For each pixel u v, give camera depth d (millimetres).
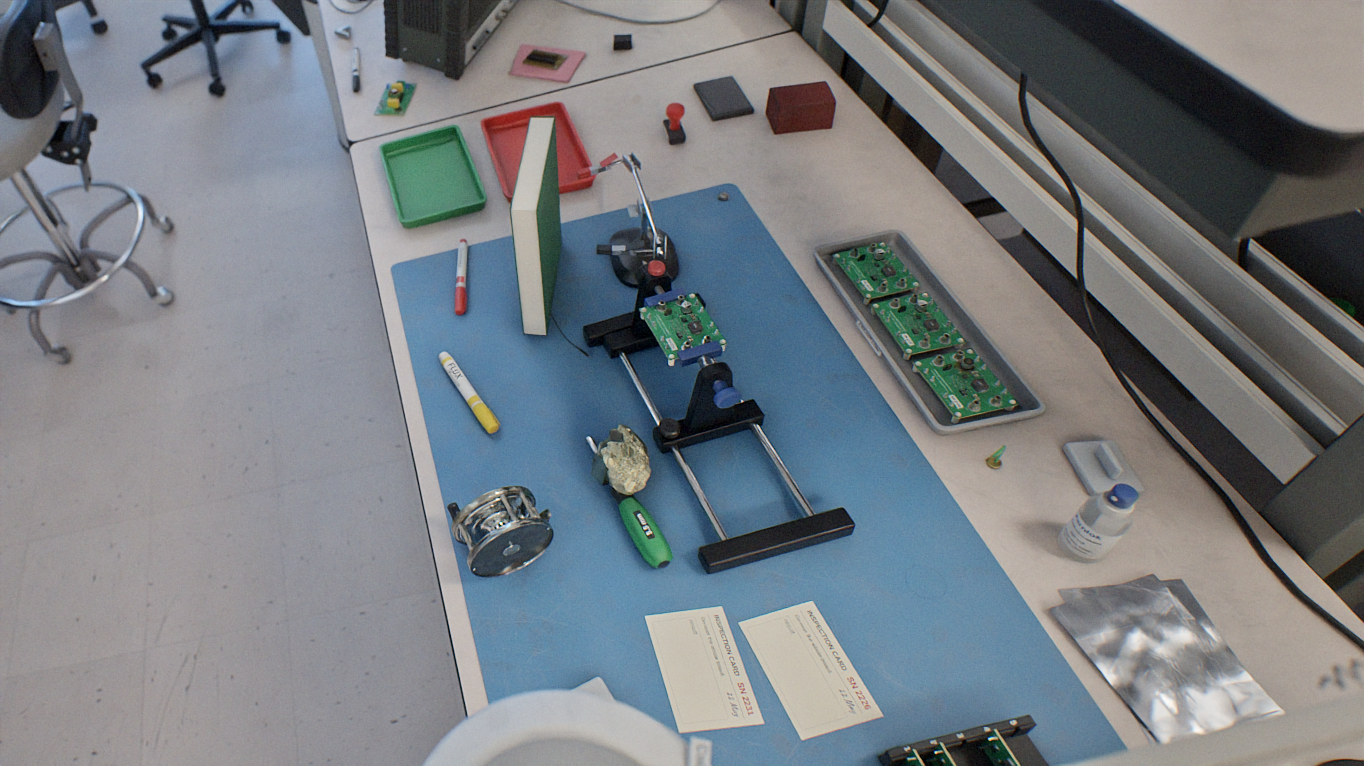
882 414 950
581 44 1536
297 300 2380
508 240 1253
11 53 1854
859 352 1009
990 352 959
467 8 1451
